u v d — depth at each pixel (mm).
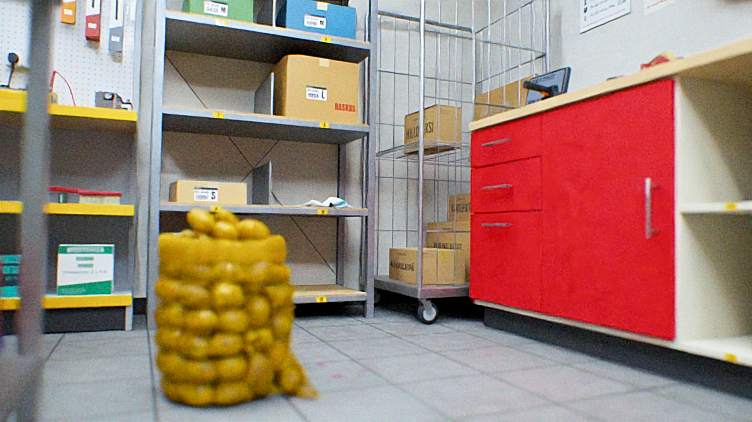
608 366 1688
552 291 1921
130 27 2551
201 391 1228
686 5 2126
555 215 1917
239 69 2788
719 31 1999
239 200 2397
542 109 1977
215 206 2293
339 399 1329
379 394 1375
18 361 869
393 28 3155
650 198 1517
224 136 2750
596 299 1735
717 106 1571
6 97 2105
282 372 1385
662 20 2225
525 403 1315
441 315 2682
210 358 1288
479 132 2361
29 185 914
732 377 1393
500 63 3240
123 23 2538
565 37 2743
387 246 3107
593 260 1751
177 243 1315
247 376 1260
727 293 1570
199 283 1268
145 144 2597
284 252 1461
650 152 1563
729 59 1361
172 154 2646
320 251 2943
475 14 3391
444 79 3227
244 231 1318
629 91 1636
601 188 1728
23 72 2368
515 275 2111
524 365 1693
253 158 2807
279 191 2859
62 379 1452
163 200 2625
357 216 2736
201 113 2278
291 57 2480
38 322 914
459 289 2455
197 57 2704
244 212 2343
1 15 2337
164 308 1261
